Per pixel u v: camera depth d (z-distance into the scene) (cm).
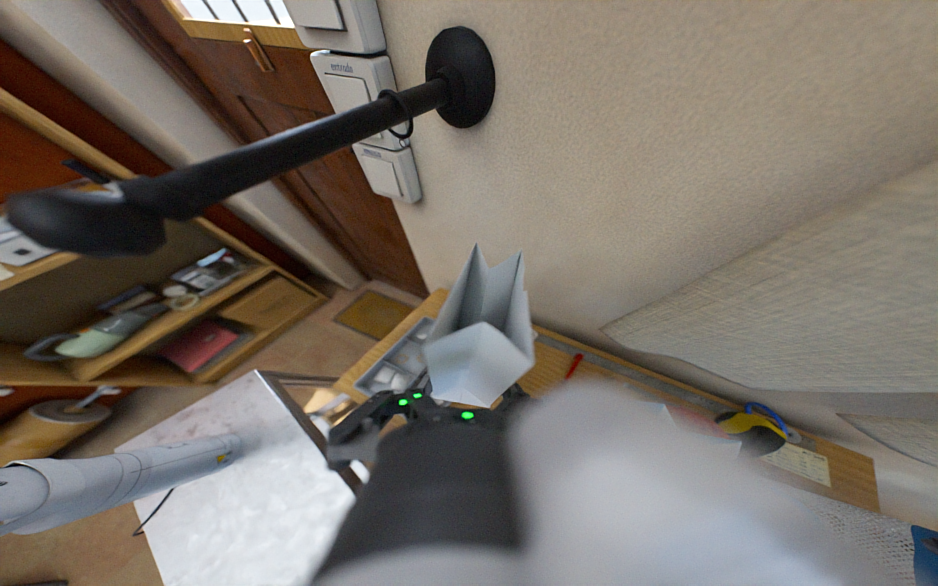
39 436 86.7
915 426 21.9
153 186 10.0
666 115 16.4
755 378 25.7
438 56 18.3
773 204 18.1
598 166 21.3
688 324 21.7
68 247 9.0
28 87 59.5
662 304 22.1
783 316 16.7
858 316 14.7
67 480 25.9
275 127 60.2
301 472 43.1
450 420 10.9
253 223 109.1
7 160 62.8
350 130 14.8
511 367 12.7
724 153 16.8
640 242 26.2
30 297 78.1
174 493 41.6
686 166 18.4
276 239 118.2
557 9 14.4
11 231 56.9
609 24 14.1
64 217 8.5
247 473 43.1
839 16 10.9
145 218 10.2
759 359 23.1
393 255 103.2
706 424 35.3
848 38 11.3
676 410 38.5
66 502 25.1
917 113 12.2
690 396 46.4
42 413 89.5
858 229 11.1
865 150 13.9
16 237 55.6
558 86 17.6
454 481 5.4
